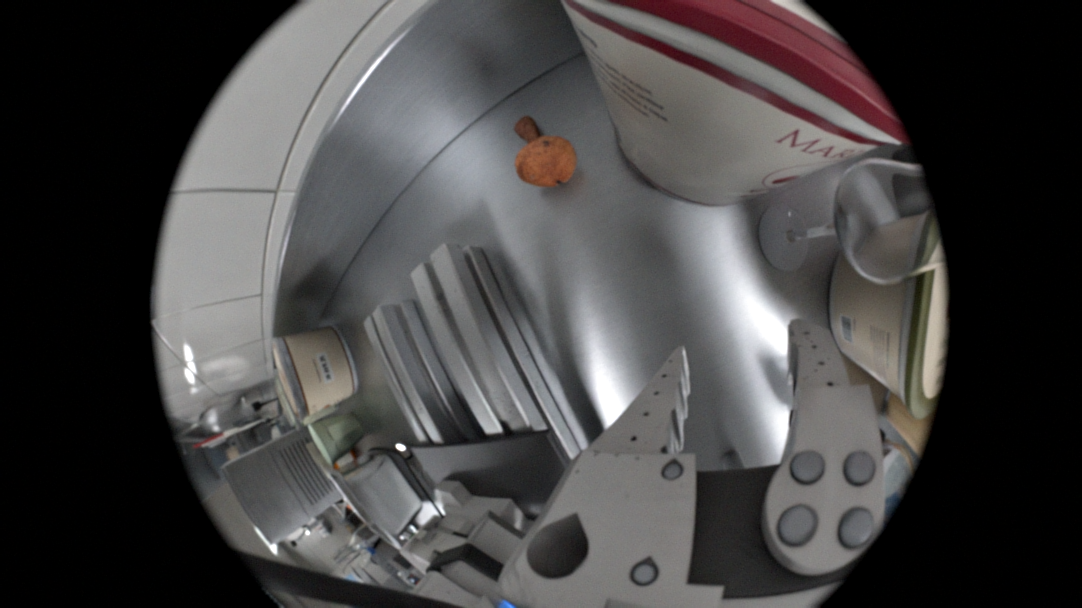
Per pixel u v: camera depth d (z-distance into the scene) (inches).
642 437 2.14
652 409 2.49
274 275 6.77
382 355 6.95
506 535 4.15
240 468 7.30
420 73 3.41
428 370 7.50
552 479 5.11
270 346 11.35
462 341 5.83
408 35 2.24
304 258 6.67
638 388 5.85
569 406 6.62
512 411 5.36
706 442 5.39
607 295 5.74
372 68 2.54
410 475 11.47
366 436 12.86
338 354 10.16
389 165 5.84
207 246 2.32
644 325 5.55
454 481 6.62
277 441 13.60
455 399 7.92
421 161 6.55
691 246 4.85
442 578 2.50
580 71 4.70
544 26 3.27
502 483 5.77
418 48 2.70
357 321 10.01
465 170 6.43
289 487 12.09
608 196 5.29
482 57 3.74
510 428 5.85
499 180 6.13
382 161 5.49
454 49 3.17
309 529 12.03
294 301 8.45
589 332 6.05
